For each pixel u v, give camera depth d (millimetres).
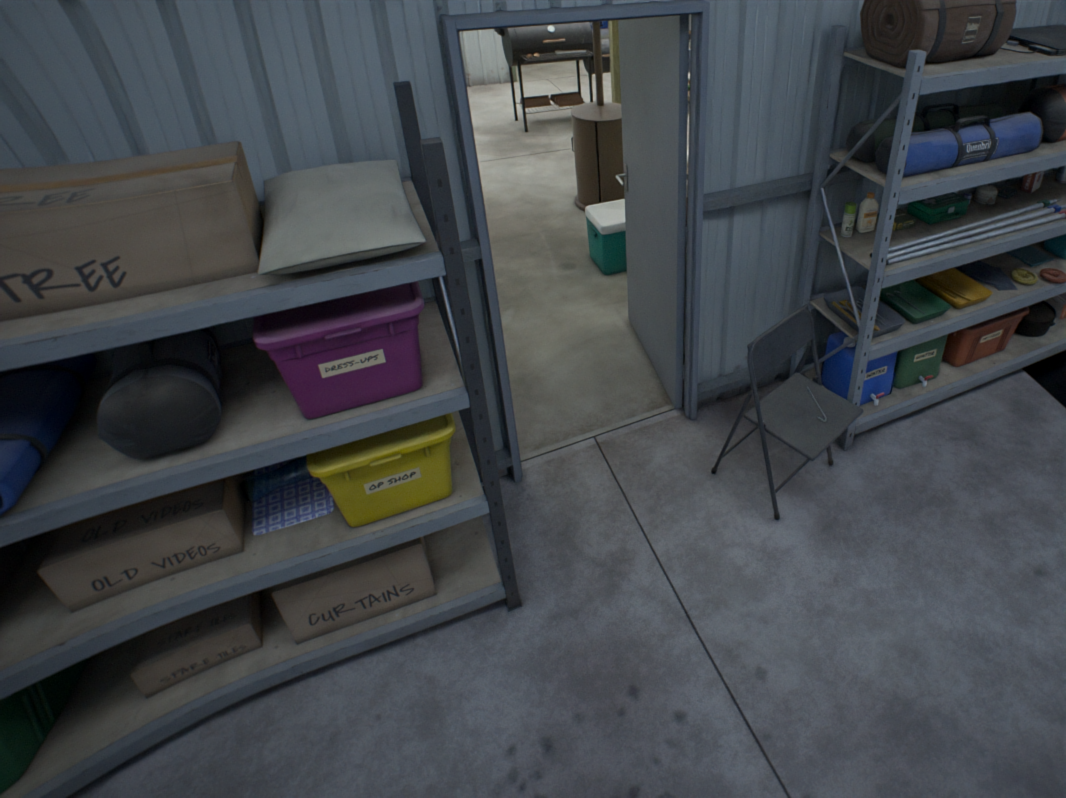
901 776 2176
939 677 2467
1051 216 3464
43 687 2132
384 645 2517
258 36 2012
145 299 1658
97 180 1639
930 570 2864
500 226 5435
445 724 2283
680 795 2122
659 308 3623
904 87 2553
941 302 3445
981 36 2699
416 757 2188
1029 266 3876
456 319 1983
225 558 2111
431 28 2233
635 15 2457
